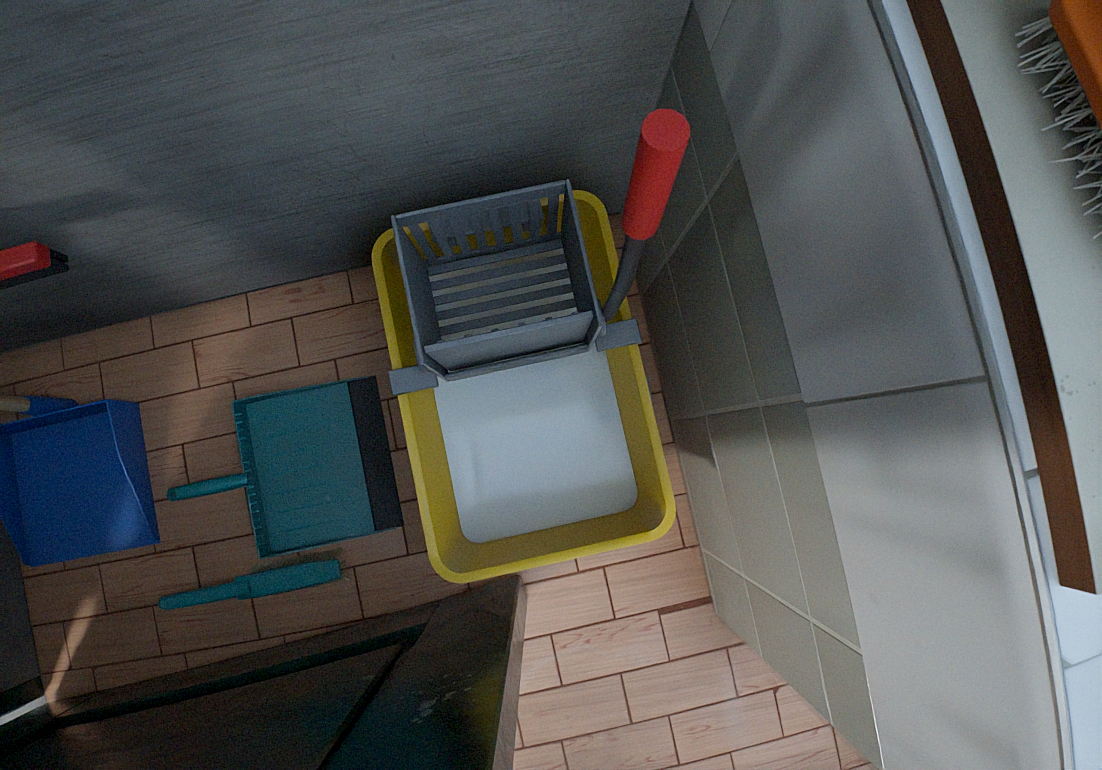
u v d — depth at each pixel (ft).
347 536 3.291
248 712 2.209
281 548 3.283
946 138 0.963
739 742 3.207
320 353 3.409
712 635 3.268
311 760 1.618
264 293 3.442
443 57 1.821
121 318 3.372
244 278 3.232
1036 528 0.896
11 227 2.103
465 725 1.529
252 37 1.536
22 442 3.323
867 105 1.089
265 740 1.863
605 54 1.984
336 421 3.356
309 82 1.781
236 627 3.245
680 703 3.228
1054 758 0.889
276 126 1.959
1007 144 0.880
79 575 3.262
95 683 3.201
